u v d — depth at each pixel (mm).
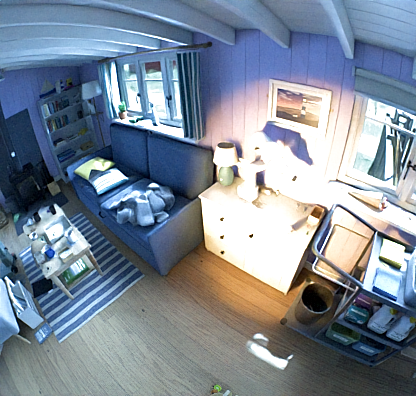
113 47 1733
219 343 1522
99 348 1431
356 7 535
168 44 1681
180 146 2093
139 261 2167
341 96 1119
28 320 1388
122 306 1766
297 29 1028
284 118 1445
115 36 1373
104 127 3251
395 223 1085
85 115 3361
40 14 633
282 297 1810
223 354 1448
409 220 1084
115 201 2200
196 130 1804
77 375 1201
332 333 1270
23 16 562
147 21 1162
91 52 1884
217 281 1980
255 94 1489
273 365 1346
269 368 1330
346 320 1104
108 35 1324
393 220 1099
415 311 736
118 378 1249
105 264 2120
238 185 1907
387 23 533
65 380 1137
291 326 1458
